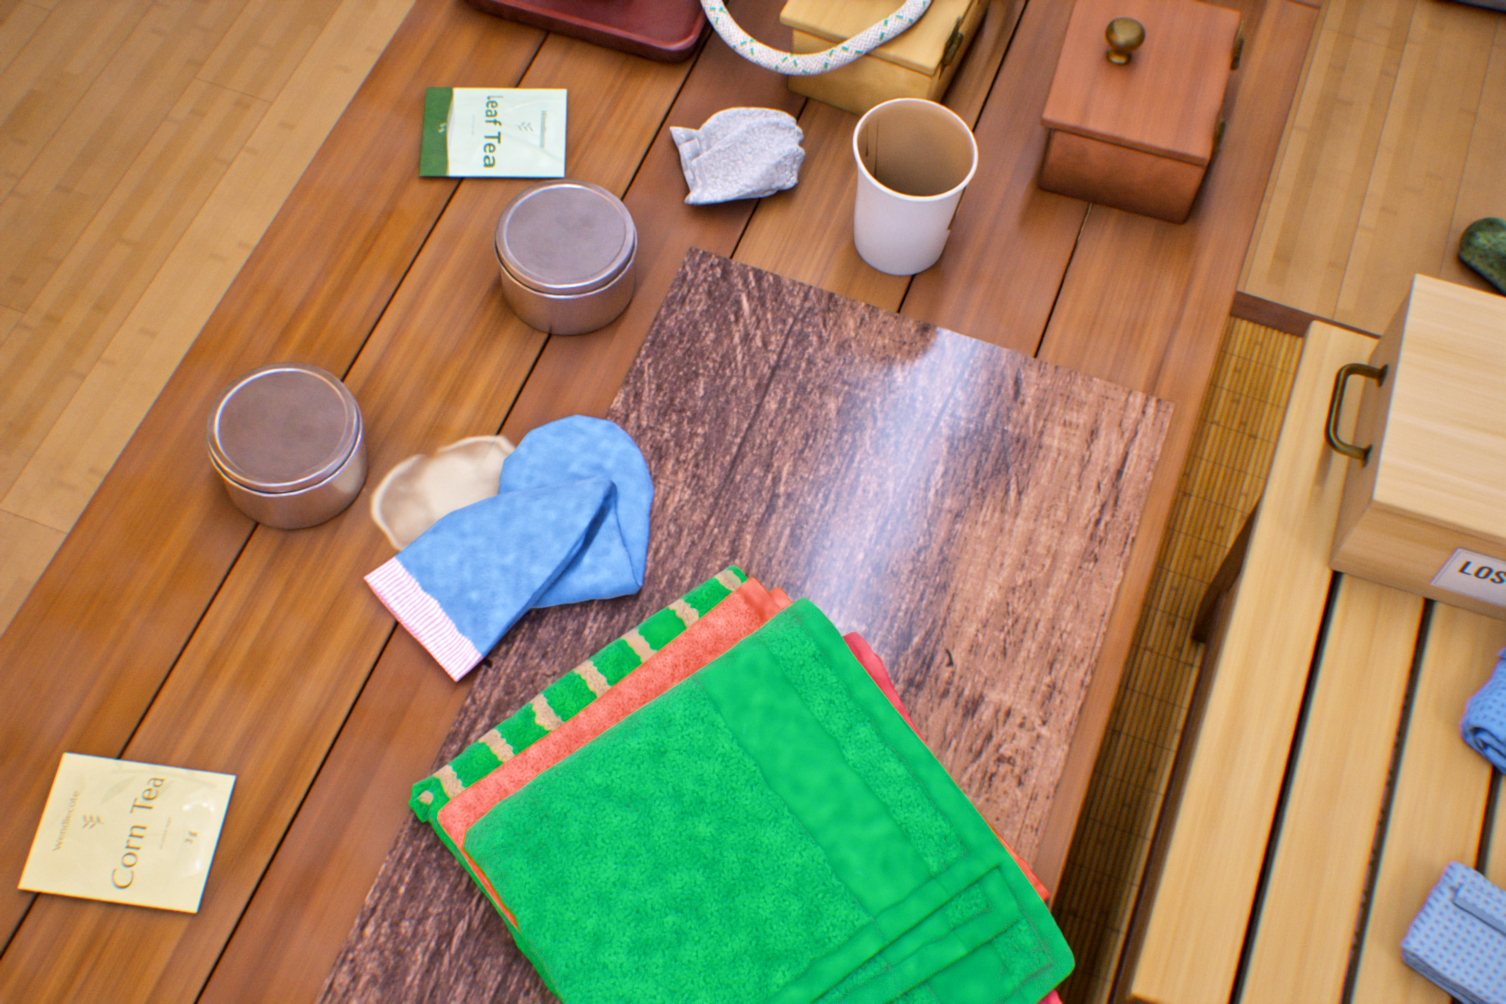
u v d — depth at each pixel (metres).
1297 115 2.068
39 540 1.727
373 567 0.914
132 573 0.906
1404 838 1.187
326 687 0.880
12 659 0.880
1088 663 0.905
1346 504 1.285
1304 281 1.951
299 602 0.902
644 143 1.058
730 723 0.814
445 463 0.945
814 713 0.820
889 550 0.931
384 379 0.969
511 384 0.971
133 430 1.791
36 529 1.733
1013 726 0.886
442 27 1.095
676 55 1.073
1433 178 2.032
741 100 1.078
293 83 2.021
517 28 1.098
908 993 0.787
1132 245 1.038
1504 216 2.009
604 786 0.800
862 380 0.982
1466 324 1.266
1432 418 1.225
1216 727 1.219
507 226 0.967
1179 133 1.003
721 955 0.768
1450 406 1.231
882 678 0.847
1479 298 1.277
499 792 0.825
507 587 0.884
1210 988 1.132
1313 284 1.950
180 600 0.900
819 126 1.070
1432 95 2.093
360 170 1.038
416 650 0.893
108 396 1.809
